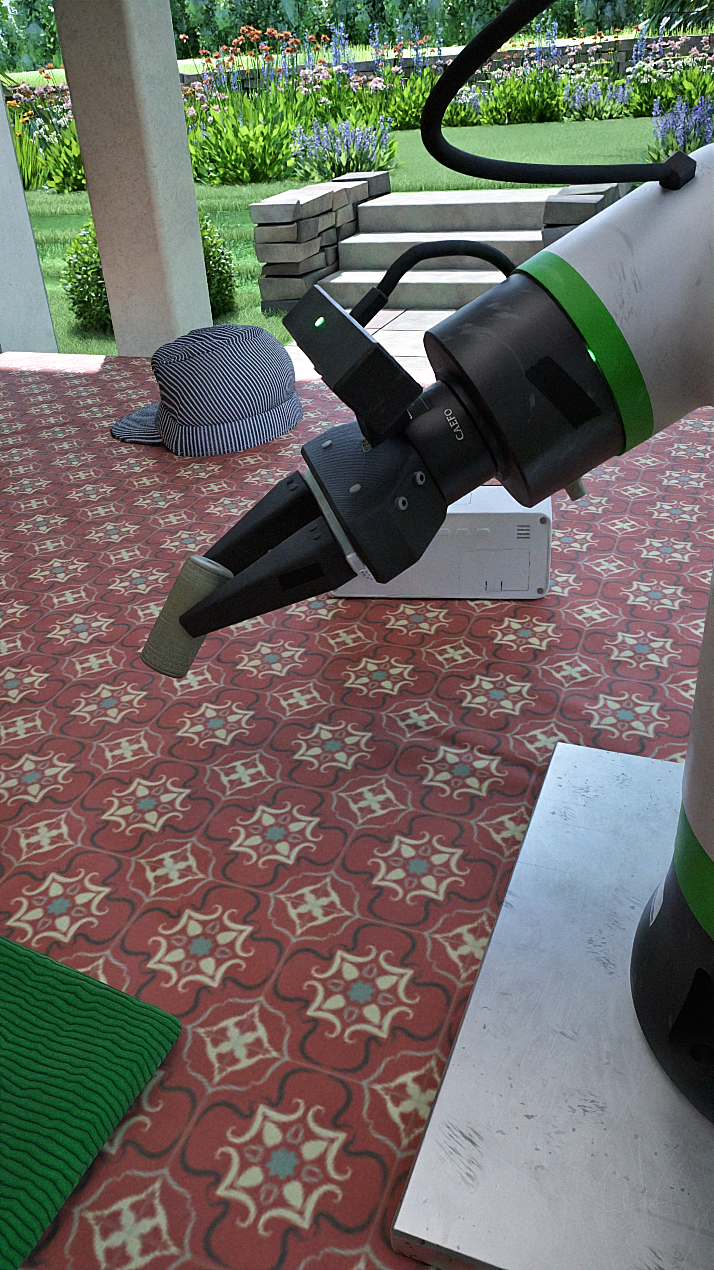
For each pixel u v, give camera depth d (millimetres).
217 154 8097
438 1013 389
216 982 409
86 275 5384
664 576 706
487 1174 317
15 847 492
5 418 1170
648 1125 329
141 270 1470
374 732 559
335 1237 316
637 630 641
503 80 13975
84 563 788
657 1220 302
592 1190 311
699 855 315
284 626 676
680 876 336
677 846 342
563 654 620
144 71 1336
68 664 648
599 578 709
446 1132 331
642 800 473
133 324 1522
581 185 5676
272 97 8277
